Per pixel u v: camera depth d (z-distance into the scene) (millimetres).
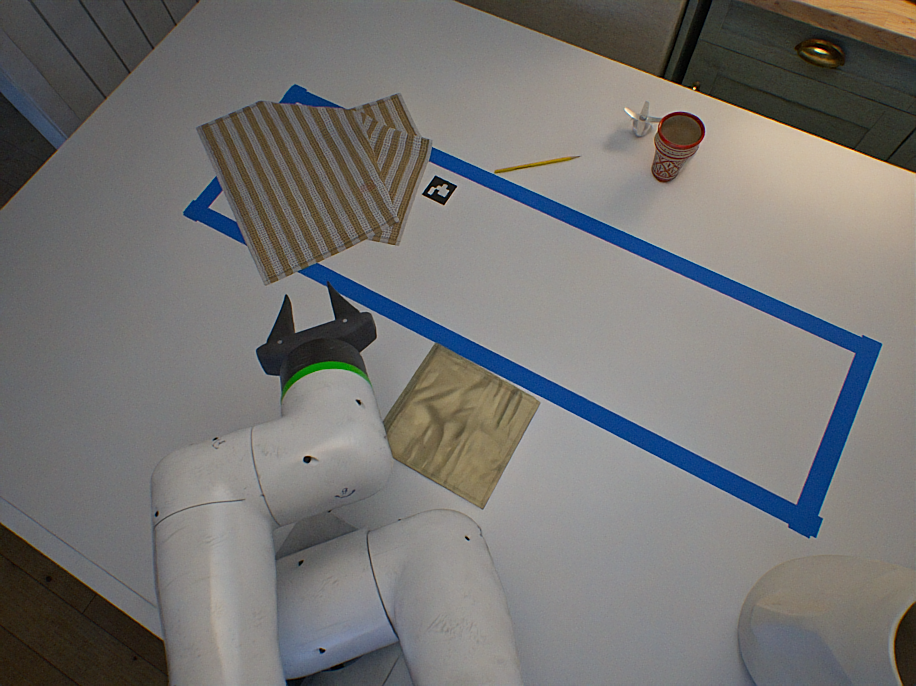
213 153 1255
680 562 934
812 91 1384
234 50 1359
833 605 691
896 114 1331
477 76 1299
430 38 1345
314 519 968
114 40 1552
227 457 582
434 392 1048
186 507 556
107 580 966
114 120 1302
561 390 1041
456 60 1318
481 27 1349
